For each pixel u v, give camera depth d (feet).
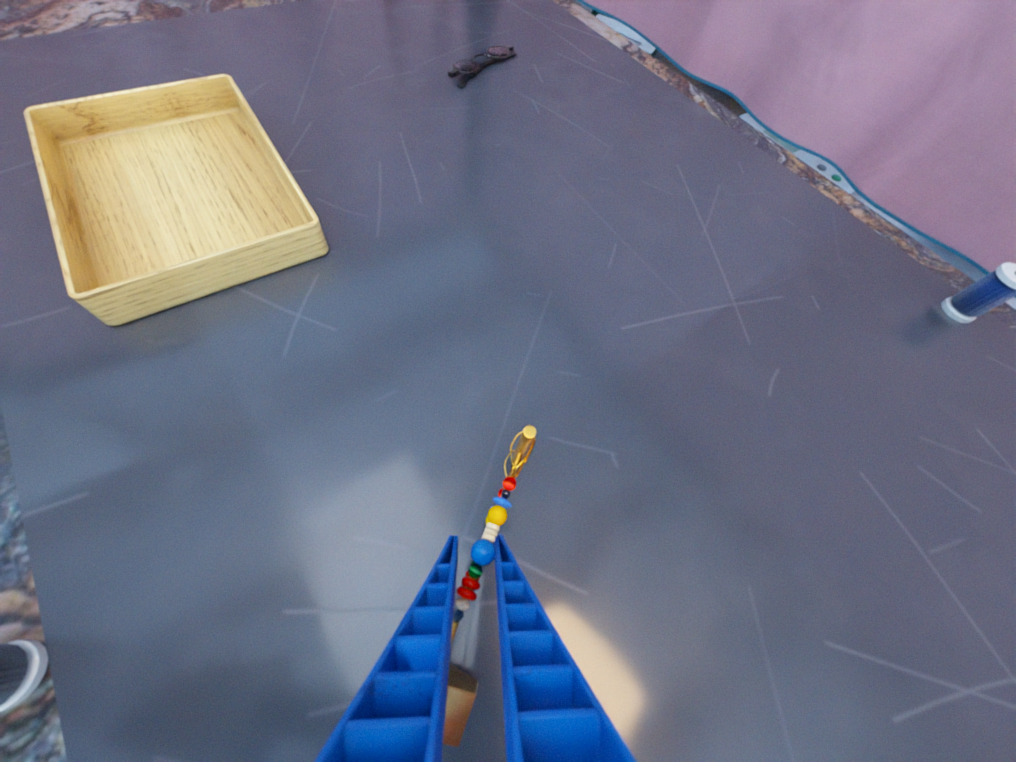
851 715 0.645
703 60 1.568
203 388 0.786
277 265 0.919
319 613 0.633
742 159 1.377
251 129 1.152
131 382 0.776
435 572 0.514
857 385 0.965
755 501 0.798
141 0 1.453
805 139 1.427
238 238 0.960
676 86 1.580
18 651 0.546
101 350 0.800
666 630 0.674
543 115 1.373
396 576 0.668
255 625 0.616
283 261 0.920
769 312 1.048
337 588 0.651
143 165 1.040
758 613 0.701
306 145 1.165
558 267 1.043
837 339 1.029
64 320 0.822
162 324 0.842
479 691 0.608
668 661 0.653
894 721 0.647
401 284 0.961
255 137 1.138
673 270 1.084
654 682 0.637
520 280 1.007
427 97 1.349
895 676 0.678
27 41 1.257
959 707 0.666
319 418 0.782
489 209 1.119
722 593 0.711
